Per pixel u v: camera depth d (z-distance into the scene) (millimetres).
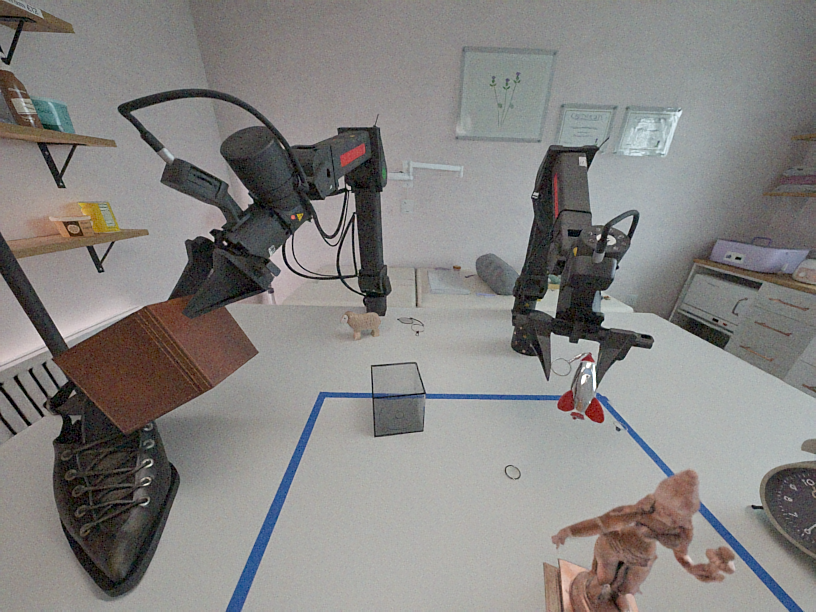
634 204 1925
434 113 1690
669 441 422
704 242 2043
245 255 327
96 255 1061
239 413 448
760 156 1809
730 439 429
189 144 1494
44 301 916
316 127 1713
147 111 1255
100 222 973
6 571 261
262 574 265
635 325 792
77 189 999
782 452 410
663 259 2094
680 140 1765
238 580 260
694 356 648
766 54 1589
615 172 1839
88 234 922
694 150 1790
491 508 326
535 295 760
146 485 295
